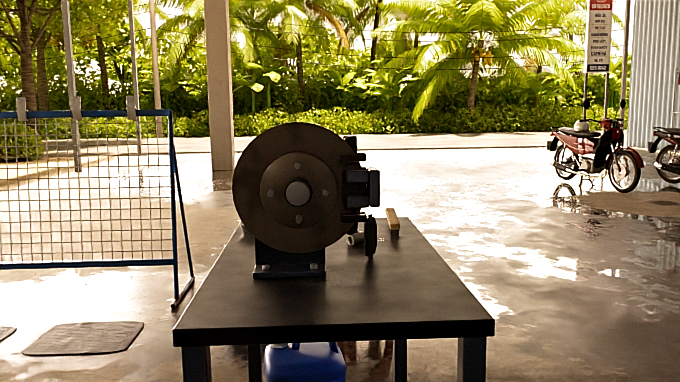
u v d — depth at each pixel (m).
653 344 2.939
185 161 13.234
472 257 4.646
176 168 3.698
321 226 1.153
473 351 0.978
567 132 8.680
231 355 2.877
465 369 0.981
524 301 3.601
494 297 3.682
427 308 1.017
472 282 3.997
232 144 11.316
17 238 5.557
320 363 2.015
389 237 1.564
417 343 2.991
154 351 2.937
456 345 2.959
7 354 2.925
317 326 0.947
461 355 0.988
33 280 4.185
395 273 1.230
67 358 2.869
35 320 3.391
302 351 2.081
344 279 1.193
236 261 1.343
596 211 6.521
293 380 1.992
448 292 1.102
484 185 8.707
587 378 2.587
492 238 5.289
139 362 2.812
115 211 6.940
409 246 1.462
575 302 3.570
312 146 1.129
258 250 1.261
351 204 1.120
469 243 5.112
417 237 1.560
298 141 1.127
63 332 3.190
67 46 10.934
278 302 1.059
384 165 11.767
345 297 1.081
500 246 4.990
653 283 3.921
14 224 6.238
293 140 1.126
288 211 1.109
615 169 7.842
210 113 11.096
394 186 8.732
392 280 1.182
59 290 3.946
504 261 4.516
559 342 2.979
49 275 4.305
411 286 1.141
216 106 11.082
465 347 0.976
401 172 10.516
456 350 2.899
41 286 4.041
